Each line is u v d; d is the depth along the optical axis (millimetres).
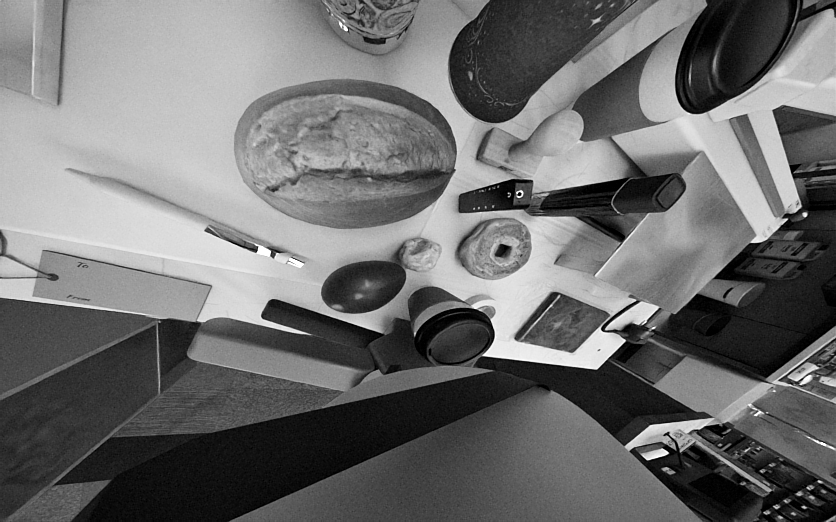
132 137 129
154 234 152
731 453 3277
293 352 129
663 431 744
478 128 182
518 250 222
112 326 639
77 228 140
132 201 133
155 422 1141
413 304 193
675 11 186
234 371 1141
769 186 239
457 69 152
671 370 1696
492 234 203
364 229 192
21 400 441
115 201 139
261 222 167
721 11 103
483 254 211
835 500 3598
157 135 131
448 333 142
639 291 263
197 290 174
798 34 129
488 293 272
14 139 117
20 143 118
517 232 211
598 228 267
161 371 845
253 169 107
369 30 122
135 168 135
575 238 273
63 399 516
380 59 145
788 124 304
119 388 654
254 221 166
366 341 190
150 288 164
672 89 125
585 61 183
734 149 201
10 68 102
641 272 246
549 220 248
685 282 286
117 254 151
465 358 161
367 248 201
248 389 1216
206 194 150
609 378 995
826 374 1321
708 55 109
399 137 107
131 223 146
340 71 142
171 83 124
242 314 195
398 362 160
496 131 173
